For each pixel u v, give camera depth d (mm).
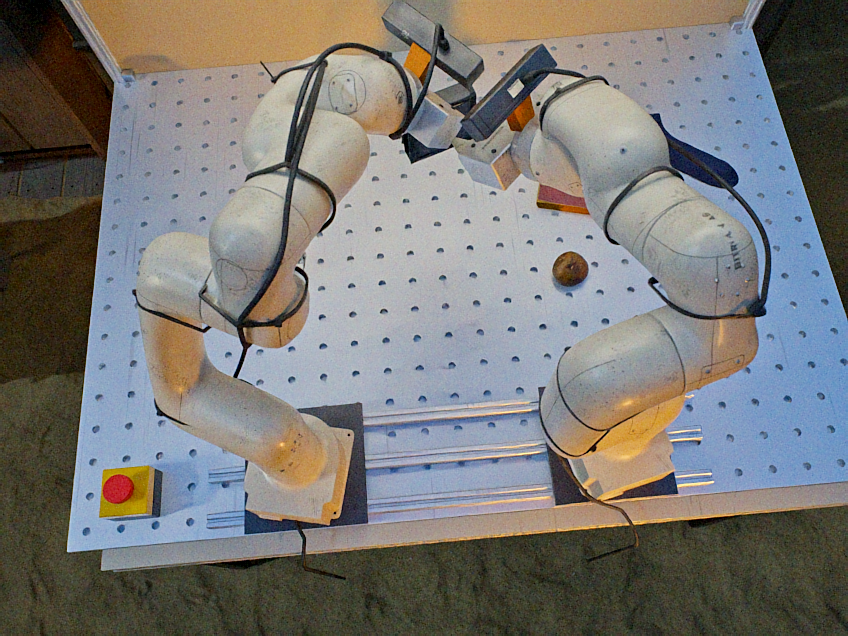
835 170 2245
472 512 1057
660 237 598
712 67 1350
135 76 1376
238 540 1054
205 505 1072
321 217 651
